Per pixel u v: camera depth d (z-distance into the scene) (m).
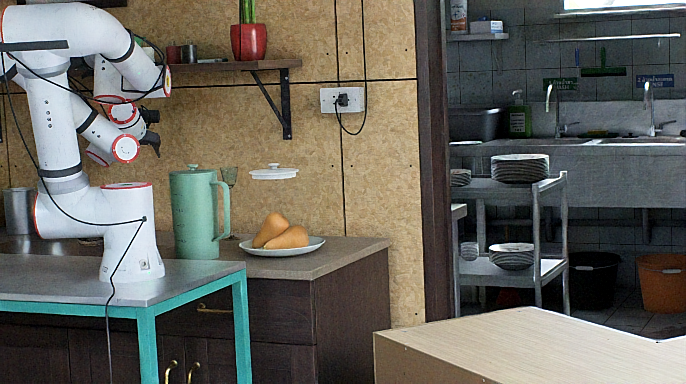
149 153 3.487
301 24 3.214
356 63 3.157
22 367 3.153
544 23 6.364
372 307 3.066
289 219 3.307
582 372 2.205
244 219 3.372
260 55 3.121
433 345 2.462
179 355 2.913
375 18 3.117
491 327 2.600
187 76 3.396
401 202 3.150
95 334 3.021
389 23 3.101
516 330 2.561
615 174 5.593
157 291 2.395
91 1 3.484
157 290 2.406
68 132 2.483
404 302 3.183
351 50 3.159
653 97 6.067
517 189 4.210
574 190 5.689
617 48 6.210
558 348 2.391
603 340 2.440
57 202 2.509
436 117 3.123
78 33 2.365
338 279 2.867
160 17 3.411
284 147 3.285
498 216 6.616
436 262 3.131
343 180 3.227
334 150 3.218
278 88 3.270
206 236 2.913
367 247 3.016
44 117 2.450
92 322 3.020
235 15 3.301
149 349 2.327
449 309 3.209
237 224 3.384
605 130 6.209
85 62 2.905
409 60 3.089
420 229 3.136
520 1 6.407
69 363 3.073
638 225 6.155
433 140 3.103
